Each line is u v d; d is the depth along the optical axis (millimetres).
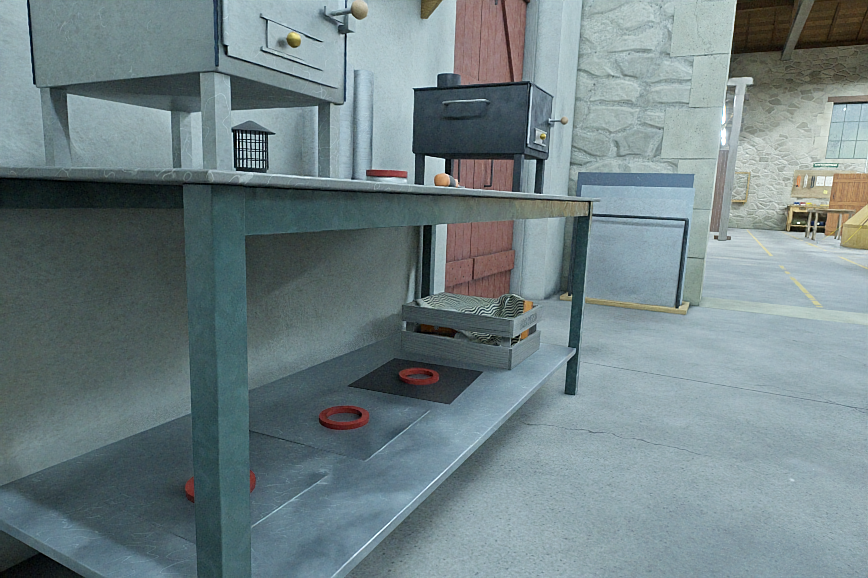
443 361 1794
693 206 3902
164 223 1228
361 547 834
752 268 6644
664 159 3951
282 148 1524
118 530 853
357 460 1106
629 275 3863
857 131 17914
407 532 1177
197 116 1273
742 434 1753
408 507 953
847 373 2461
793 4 16503
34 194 942
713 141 3793
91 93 851
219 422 545
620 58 3998
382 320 2084
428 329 1959
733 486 1424
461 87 1705
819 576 1085
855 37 17639
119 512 900
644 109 3969
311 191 635
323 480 1024
